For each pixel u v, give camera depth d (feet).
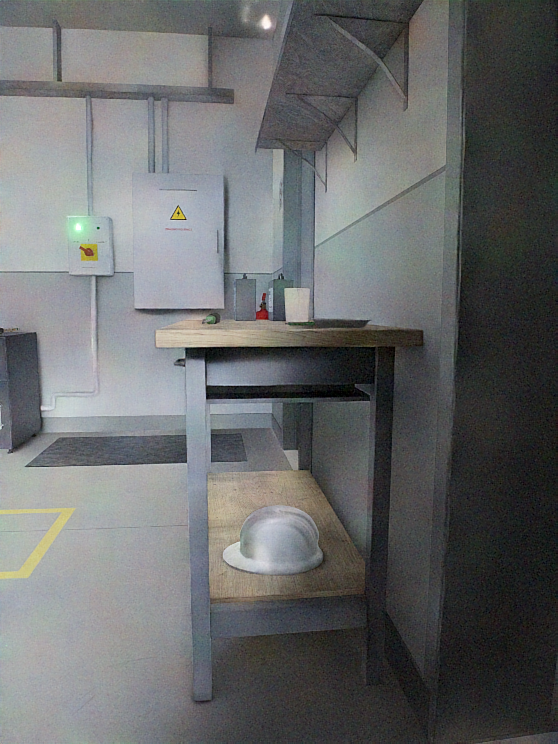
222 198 12.605
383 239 4.692
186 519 7.794
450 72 3.242
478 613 3.558
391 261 4.490
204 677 4.075
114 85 12.050
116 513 7.989
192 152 12.913
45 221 12.648
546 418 3.444
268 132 6.528
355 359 3.957
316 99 5.476
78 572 6.146
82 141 12.536
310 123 6.200
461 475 3.410
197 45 12.613
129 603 5.505
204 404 3.813
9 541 6.935
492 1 3.062
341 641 4.889
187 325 4.474
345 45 4.318
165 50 12.529
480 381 3.348
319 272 7.548
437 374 3.591
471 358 3.320
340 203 6.257
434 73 3.533
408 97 4.021
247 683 4.311
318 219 7.575
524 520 3.516
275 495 6.529
